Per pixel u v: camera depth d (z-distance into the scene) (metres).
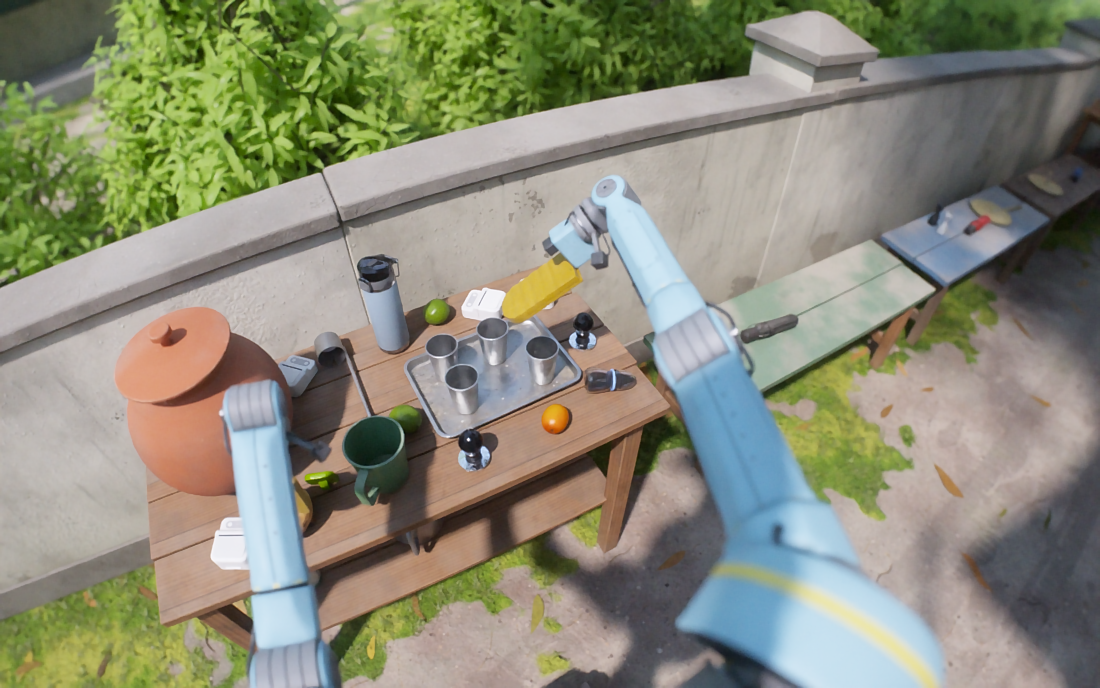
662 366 0.710
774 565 0.381
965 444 2.000
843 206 2.347
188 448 0.872
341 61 2.019
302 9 2.114
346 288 1.417
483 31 3.075
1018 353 2.350
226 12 2.074
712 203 1.897
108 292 1.068
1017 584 1.575
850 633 0.322
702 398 0.623
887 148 2.228
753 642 0.343
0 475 1.181
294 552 0.665
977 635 1.475
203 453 0.885
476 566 1.732
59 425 1.202
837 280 2.032
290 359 1.292
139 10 2.207
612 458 1.402
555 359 1.220
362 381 1.282
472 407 1.198
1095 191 2.722
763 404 0.596
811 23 1.705
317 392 1.259
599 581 1.698
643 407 1.226
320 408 1.226
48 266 2.128
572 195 1.581
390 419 1.058
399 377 1.291
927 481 1.894
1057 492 1.809
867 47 1.727
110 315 1.117
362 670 1.491
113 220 2.571
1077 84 2.970
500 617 1.619
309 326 1.433
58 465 1.267
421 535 1.422
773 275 2.412
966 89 2.254
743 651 0.347
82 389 1.183
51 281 1.094
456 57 3.374
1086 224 3.248
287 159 2.065
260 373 0.982
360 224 1.317
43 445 1.207
